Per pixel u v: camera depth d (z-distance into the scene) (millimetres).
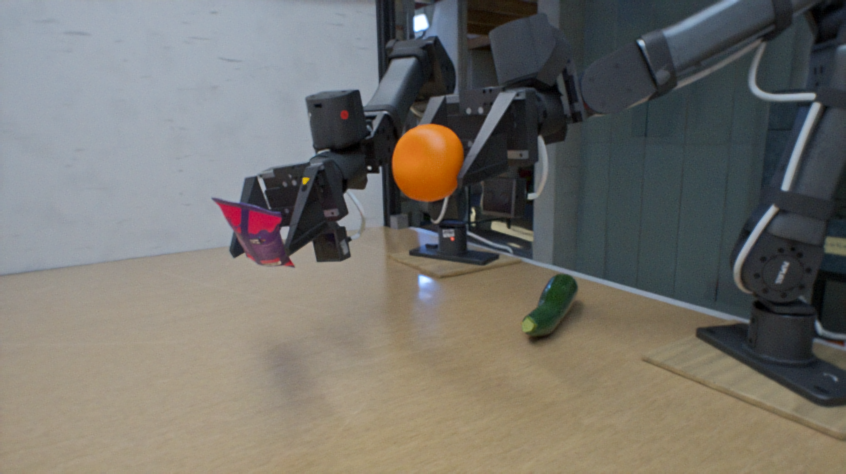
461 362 631
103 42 1111
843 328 2132
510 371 605
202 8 1201
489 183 563
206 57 1222
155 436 489
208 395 565
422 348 674
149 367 636
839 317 2139
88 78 1107
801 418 481
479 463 440
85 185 1135
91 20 1094
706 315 765
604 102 552
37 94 1068
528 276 987
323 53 1370
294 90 1343
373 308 829
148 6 1146
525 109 488
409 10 1927
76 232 1141
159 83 1182
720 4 510
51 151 1095
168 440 482
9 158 1060
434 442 471
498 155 488
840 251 1620
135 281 1013
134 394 570
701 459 437
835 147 512
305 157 1389
